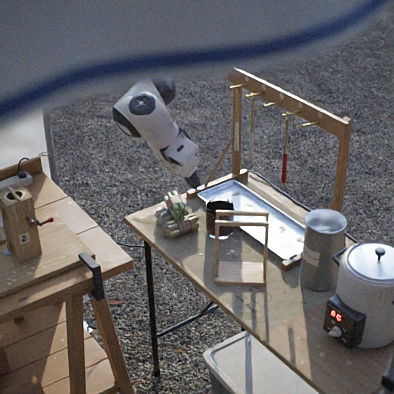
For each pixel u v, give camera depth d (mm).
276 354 1609
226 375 2121
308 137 4036
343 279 1545
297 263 1882
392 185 3573
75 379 1884
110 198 3497
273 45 488
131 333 2648
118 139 4056
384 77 4880
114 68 444
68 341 1843
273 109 4375
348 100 4508
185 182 3617
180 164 1662
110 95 4613
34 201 2005
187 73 470
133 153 3902
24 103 414
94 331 2655
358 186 3556
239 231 2033
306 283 1793
